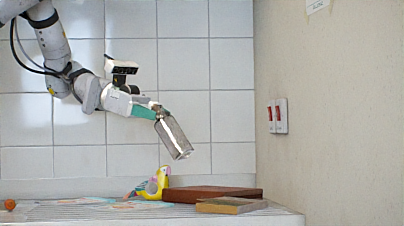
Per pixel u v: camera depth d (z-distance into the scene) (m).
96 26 2.573
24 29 2.550
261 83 2.511
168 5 2.597
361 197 1.584
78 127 2.565
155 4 2.593
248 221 1.991
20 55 2.548
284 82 2.208
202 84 2.607
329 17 1.777
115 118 2.578
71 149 2.563
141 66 2.587
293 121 2.116
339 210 1.729
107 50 2.576
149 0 2.591
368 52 1.529
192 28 2.605
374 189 1.509
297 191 2.086
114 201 2.380
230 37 2.619
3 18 2.012
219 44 2.613
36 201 2.420
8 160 2.543
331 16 1.762
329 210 1.803
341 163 1.709
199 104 2.605
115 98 2.090
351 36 1.628
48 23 2.113
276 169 2.324
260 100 2.531
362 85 1.566
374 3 1.490
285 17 2.183
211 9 2.611
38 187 2.536
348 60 1.650
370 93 1.522
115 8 2.580
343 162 1.695
